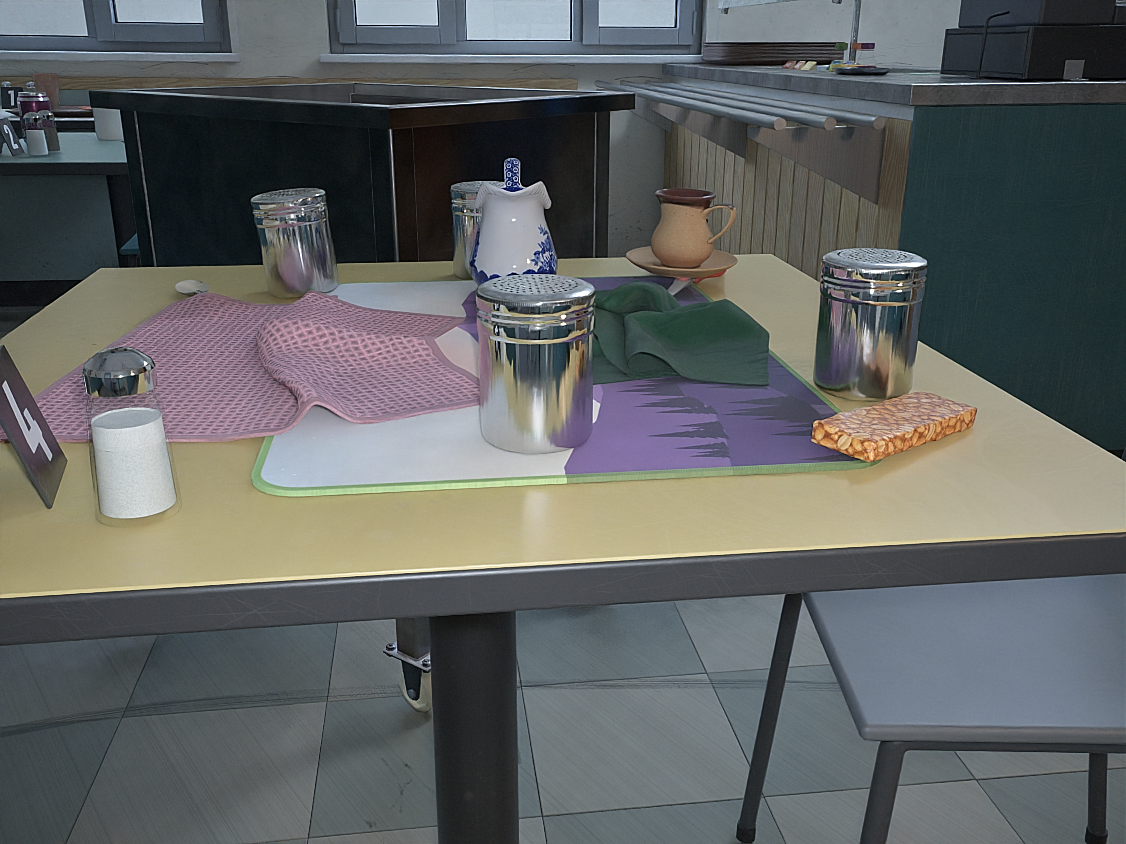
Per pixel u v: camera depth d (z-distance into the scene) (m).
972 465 0.620
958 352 2.278
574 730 1.609
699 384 0.753
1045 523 0.546
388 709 1.659
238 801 1.459
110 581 0.484
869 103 2.339
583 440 0.632
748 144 3.160
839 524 0.544
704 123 3.144
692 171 3.822
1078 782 1.506
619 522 0.545
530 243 0.956
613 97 1.667
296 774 1.512
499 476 0.592
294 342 0.795
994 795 1.478
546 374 0.603
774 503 0.568
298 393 0.670
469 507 0.562
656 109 3.112
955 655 0.958
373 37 4.063
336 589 0.492
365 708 1.661
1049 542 0.535
